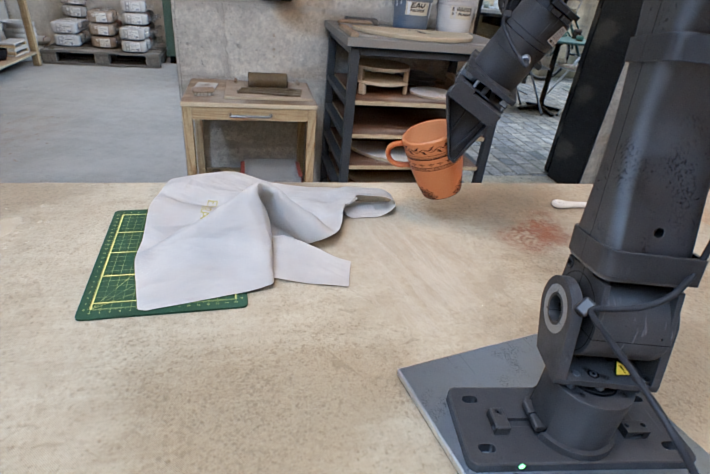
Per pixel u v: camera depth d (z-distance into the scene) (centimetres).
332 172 218.7
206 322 47.2
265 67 215.8
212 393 39.6
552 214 77.1
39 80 417.6
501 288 57.0
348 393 40.9
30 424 35.4
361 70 182.0
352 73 170.1
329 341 46.4
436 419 38.1
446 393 40.7
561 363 32.2
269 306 50.3
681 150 27.9
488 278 58.7
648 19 27.6
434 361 43.9
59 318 45.7
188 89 190.1
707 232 76.4
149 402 38.2
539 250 66.1
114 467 33.1
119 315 46.5
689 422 41.3
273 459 34.8
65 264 53.5
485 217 73.8
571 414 33.6
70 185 71.0
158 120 345.4
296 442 36.2
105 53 483.1
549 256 64.9
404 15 197.3
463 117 56.7
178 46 204.1
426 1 194.1
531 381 42.7
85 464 33.0
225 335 45.8
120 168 264.5
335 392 40.9
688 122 27.3
